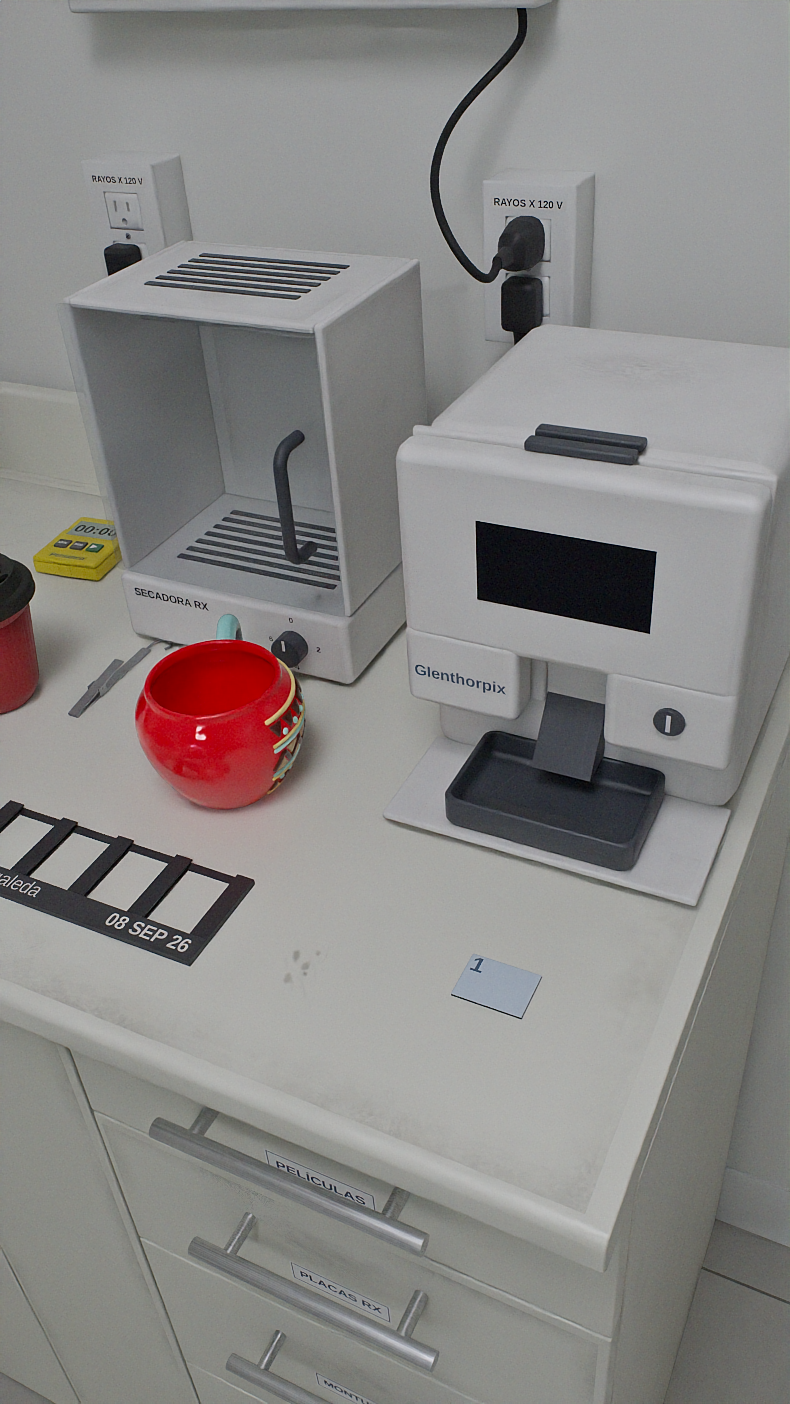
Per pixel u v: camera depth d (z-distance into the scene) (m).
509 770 0.751
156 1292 0.922
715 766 0.653
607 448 0.597
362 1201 0.672
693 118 0.772
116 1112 0.756
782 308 0.815
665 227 0.819
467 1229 0.636
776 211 0.782
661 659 0.628
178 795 0.778
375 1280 0.726
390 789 0.770
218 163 0.945
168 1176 0.778
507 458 0.608
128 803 0.774
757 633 0.644
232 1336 0.901
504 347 0.925
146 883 0.713
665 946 0.649
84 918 0.686
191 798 0.746
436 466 0.622
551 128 0.815
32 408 1.146
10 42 0.966
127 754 0.817
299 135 0.901
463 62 0.816
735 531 0.566
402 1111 0.575
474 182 0.861
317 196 0.923
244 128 0.917
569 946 0.653
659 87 0.771
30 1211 0.945
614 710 0.662
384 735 0.816
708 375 0.681
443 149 0.777
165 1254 0.864
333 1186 0.677
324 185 0.915
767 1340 1.334
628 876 0.675
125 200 0.951
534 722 0.739
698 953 0.643
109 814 0.767
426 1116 0.572
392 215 0.904
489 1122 0.567
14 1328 1.174
